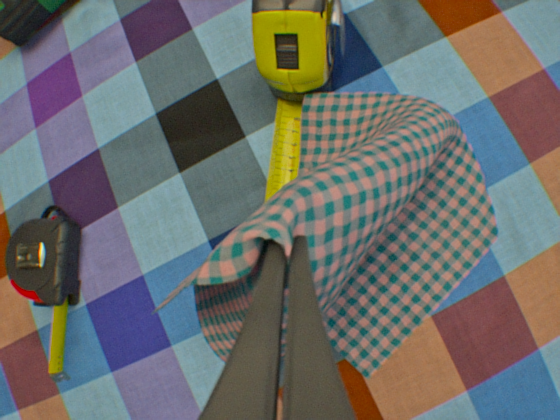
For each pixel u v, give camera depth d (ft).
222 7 1.139
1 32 1.114
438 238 0.915
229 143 1.056
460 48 0.986
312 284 0.378
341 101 0.938
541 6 0.962
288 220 0.425
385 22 1.036
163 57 1.145
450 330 0.878
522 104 0.931
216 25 1.131
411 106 0.813
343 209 0.508
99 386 1.008
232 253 0.427
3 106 1.248
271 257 0.409
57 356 0.988
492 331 0.858
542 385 0.810
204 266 0.450
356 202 0.528
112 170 1.109
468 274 0.891
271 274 0.390
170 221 1.049
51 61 1.236
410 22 1.023
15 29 1.132
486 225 0.896
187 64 1.124
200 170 1.058
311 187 0.491
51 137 1.176
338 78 1.032
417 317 0.894
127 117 1.131
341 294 0.935
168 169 1.076
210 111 1.083
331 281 0.548
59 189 1.135
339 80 1.031
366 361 0.897
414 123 0.719
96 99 1.165
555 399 0.796
